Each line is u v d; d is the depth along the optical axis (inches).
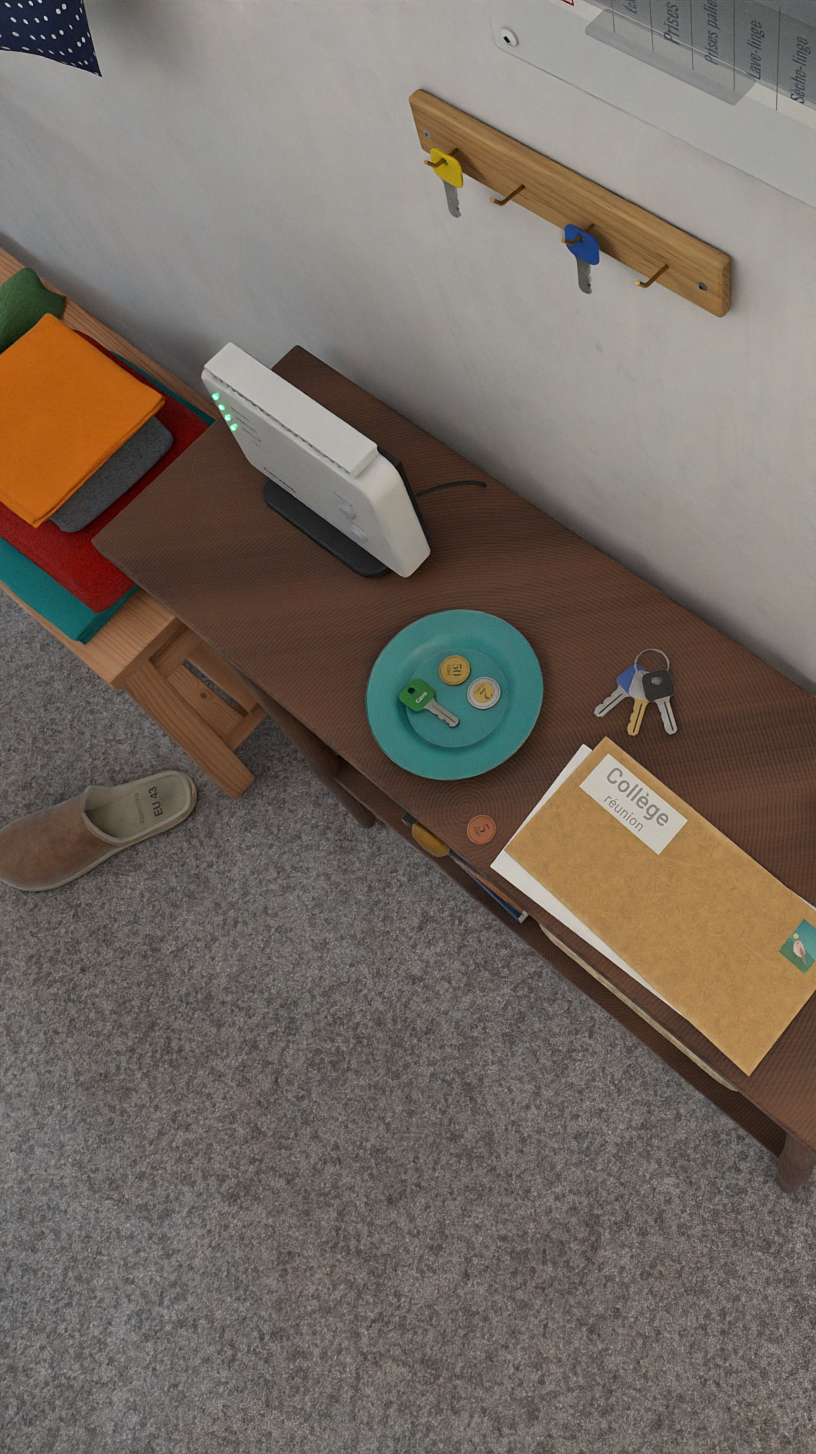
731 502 36.29
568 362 36.78
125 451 57.34
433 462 45.99
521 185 30.35
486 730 40.61
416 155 33.93
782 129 19.28
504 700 41.03
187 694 70.31
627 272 31.10
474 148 30.66
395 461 39.62
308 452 39.59
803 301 27.22
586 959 37.18
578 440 40.27
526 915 59.61
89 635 59.03
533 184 30.05
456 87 30.24
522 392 40.48
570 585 43.02
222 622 43.70
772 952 36.52
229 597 44.15
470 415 44.92
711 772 39.39
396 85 32.01
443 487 44.03
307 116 36.56
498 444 45.14
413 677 41.75
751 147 20.04
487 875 38.63
